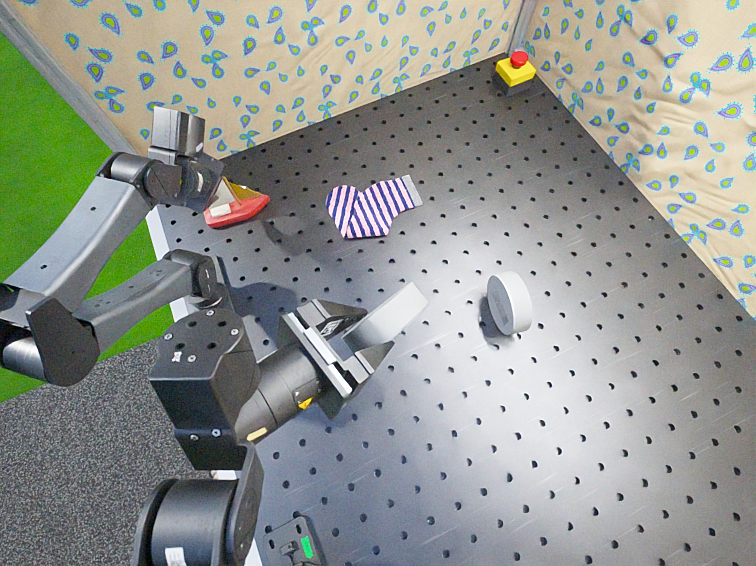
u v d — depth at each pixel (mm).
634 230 837
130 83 715
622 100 823
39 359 441
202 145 615
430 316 780
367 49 867
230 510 259
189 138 591
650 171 831
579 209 861
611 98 845
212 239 863
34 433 1584
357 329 446
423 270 826
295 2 719
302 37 780
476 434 694
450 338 761
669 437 682
